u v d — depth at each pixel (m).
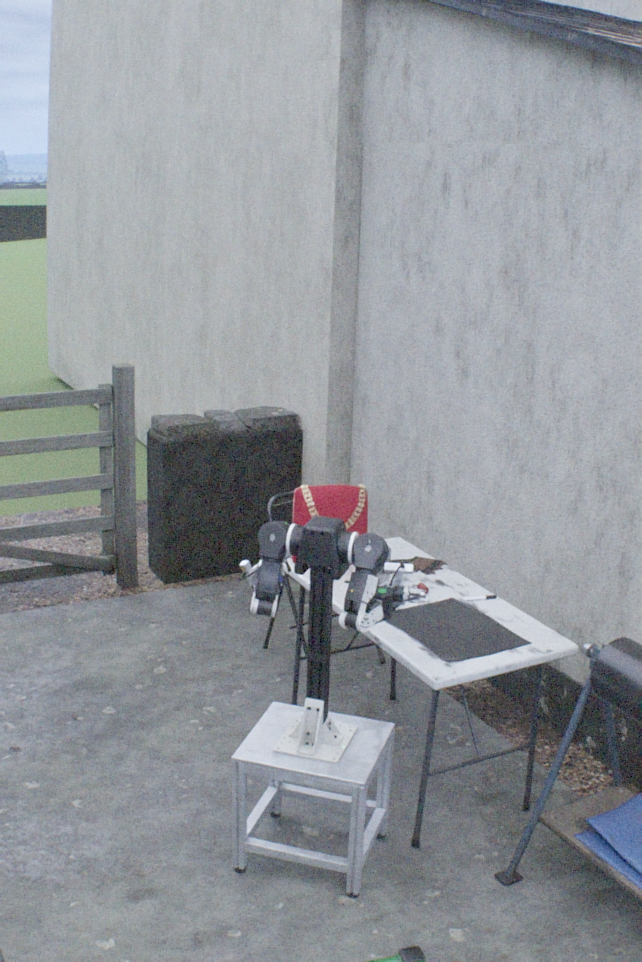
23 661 4.915
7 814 3.700
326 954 3.078
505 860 3.573
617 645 3.233
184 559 5.942
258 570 3.451
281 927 3.198
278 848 3.401
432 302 5.041
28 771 3.998
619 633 4.078
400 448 5.441
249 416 6.013
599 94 3.841
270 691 4.763
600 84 3.827
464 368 4.862
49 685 4.702
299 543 3.242
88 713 4.480
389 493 5.584
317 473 5.978
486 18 4.393
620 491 4.006
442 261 4.928
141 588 5.852
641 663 3.123
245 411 6.123
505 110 4.369
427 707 4.664
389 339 5.430
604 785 4.047
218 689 4.759
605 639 4.156
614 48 3.528
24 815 3.705
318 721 3.371
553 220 4.186
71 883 3.344
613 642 3.252
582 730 4.309
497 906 3.321
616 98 3.762
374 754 3.391
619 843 3.191
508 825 3.785
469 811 3.875
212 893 3.351
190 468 5.815
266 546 3.278
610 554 4.090
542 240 4.263
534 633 3.702
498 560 4.770
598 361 4.045
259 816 3.579
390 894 3.382
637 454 3.902
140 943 3.078
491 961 3.051
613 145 3.816
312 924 3.219
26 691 4.631
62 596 5.689
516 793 3.997
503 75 4.347
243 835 3.419
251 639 5.284
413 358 5.244
